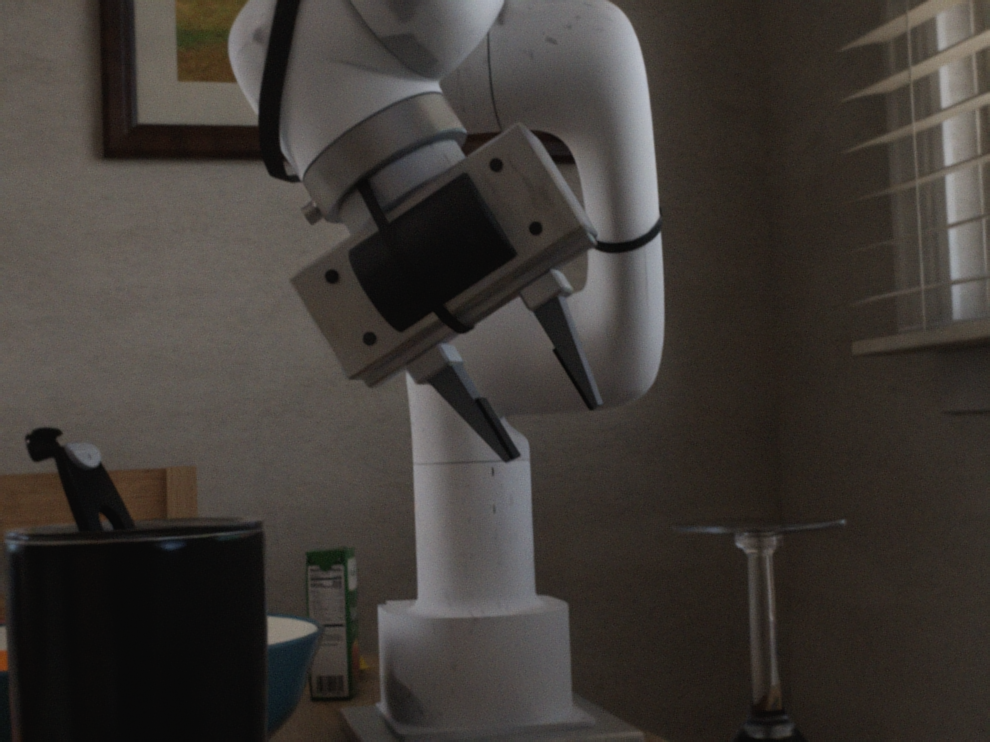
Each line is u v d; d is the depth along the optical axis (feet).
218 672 1.634
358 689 4.003
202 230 6.079
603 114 2.913
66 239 5.940
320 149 2.168
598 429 6.466
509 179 2.135
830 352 6.201
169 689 1.599
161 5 6.061
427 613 3.215
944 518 5.412
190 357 6.038
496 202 2.139
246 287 6.112
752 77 6.749
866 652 5.979
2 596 5.481
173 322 6.029
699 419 6.588
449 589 3.209
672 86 6.646
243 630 1.668
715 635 6.550
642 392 3.252
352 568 3.986
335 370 6.186
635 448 6.504
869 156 5.856
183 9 6.082
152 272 6.019
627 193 2.988
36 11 5.961
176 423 6.009
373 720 3.345
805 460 6.440
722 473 6.602
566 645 3.257
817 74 6.246
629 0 6.617
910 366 5.607
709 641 6.541
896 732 5.773
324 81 2.152
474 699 3.113
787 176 6.533
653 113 6.615
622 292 3.081
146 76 6.030
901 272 5.501
